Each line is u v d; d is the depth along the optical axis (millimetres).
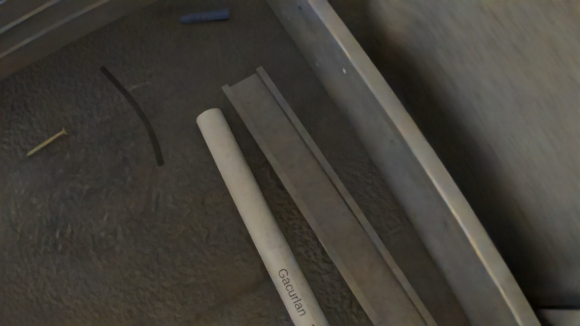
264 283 311
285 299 293
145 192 335
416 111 355
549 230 241
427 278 309
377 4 292
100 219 329
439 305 303
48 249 321
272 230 305
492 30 201
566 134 186
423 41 278
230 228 325
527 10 169
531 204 249
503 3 182
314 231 315
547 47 169
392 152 298
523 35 181
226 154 323
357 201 329
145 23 386
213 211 329
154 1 394
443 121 315
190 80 366
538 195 236
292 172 337
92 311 306
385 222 324
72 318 304
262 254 303
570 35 152
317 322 284
